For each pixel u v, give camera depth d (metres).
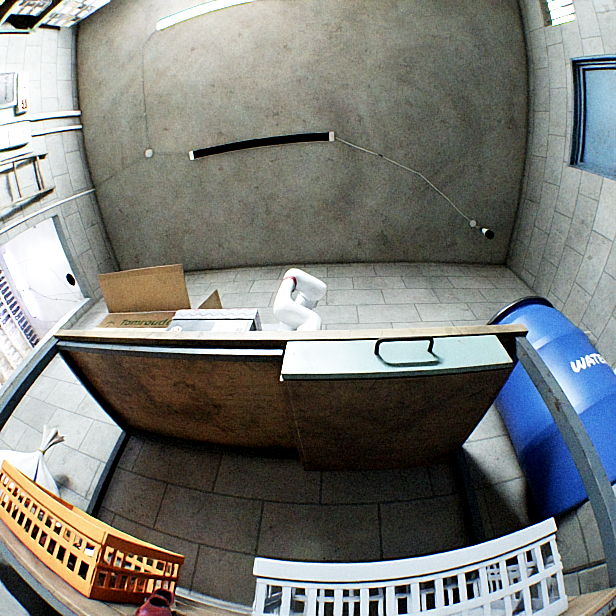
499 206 1.913
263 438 0.860
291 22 1.153
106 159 1.739
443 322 1.556
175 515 0.699
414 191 1.935
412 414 0.559
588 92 0.701
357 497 0.777
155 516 0.681
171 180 1.923
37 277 2.249
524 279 1.930
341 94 1.520
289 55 1.335
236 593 0.487
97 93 1.319
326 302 1.823
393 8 1.019
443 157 1.740
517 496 0.650
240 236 2.242
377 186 1.938
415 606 0.194
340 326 1.592
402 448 0.668
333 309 1.747
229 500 0.773
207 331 0.655
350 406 0.542
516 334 0.539
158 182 1.926
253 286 2.086
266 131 1.709
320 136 1.703
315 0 1.020
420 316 1.624
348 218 2.114
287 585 0.239
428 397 0.519
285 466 0.894
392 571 0.245
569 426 0.321
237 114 1.619
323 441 0.645
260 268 2.368
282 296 0.855
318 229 2.184
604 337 1.027
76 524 0.255
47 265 2.145
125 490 0.746
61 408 1.046
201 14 1.035
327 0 1.018
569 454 0.435
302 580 0.244
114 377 0.725
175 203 2.051
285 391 0.519
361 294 1.885
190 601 0.401
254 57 1.336
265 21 1.140
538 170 1.487
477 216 1.998
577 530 0.297
